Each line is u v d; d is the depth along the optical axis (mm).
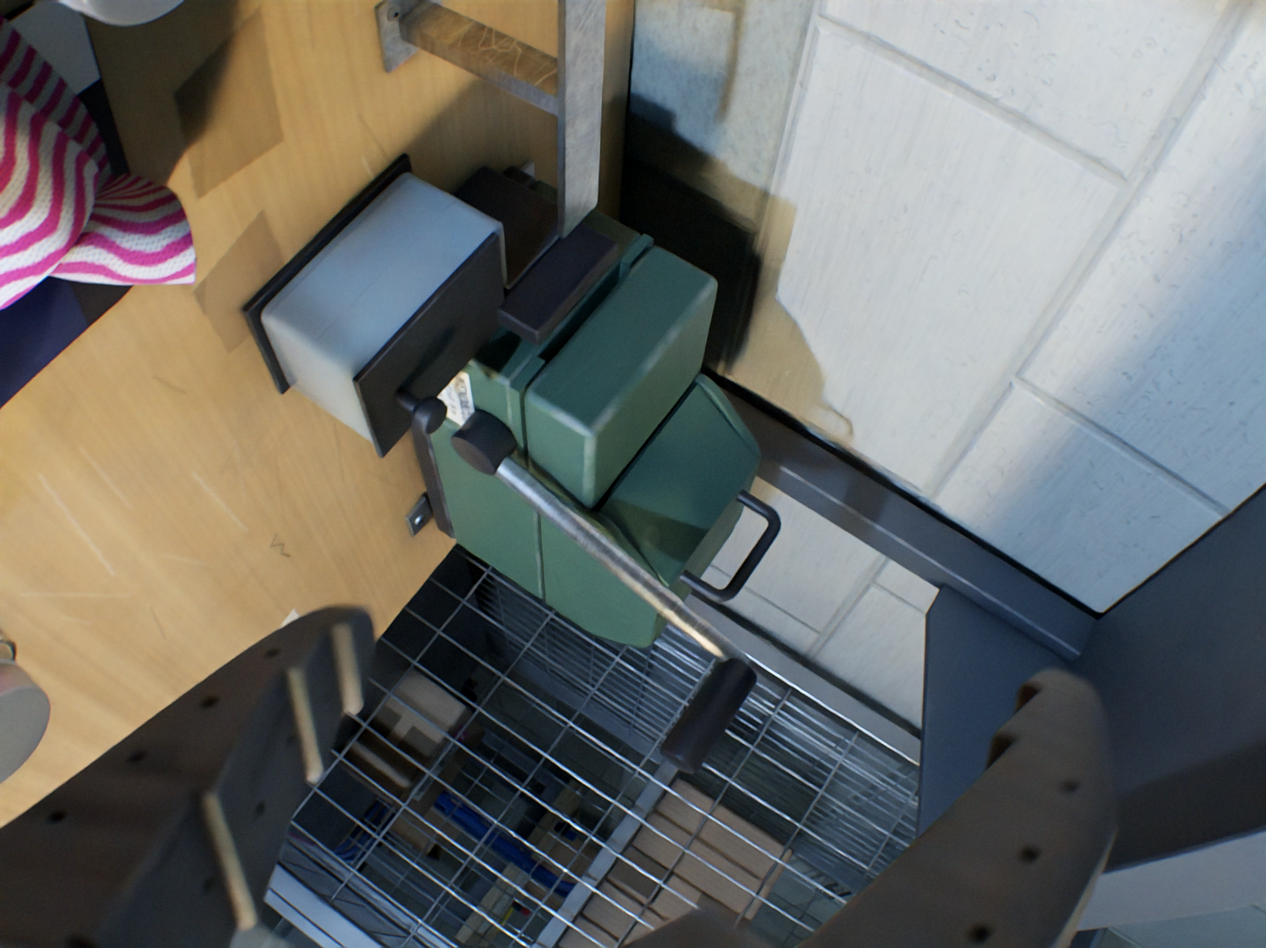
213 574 585
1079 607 873
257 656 102
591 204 506
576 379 552
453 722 1734
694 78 671
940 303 699
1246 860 370
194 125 379
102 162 338
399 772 1698
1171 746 528
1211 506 674
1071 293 617
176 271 297
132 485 472
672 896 1310
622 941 1277
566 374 553
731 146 703
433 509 815
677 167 754
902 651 1156
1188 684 558
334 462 646
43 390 384
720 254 805
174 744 88
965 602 872
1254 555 567
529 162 642
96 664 520
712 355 925
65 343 376
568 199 479
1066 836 76
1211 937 1266
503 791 4942
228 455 534
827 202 690
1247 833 357
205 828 83
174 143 375
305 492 633
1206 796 446
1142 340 607
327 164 470
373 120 481
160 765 85
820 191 686
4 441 377
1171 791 491
